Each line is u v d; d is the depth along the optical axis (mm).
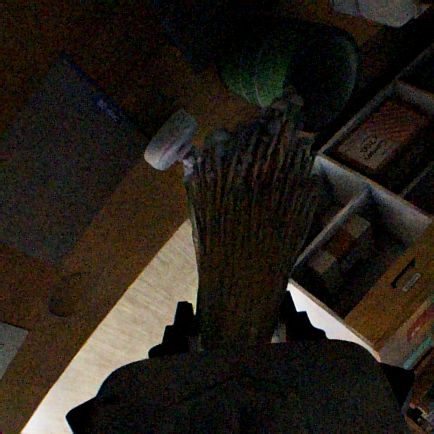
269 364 131
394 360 1606
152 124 323
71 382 1628
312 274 1658
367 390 122
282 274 181
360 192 1515
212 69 320
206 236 176
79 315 413
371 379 127
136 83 285
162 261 1555
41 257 336
